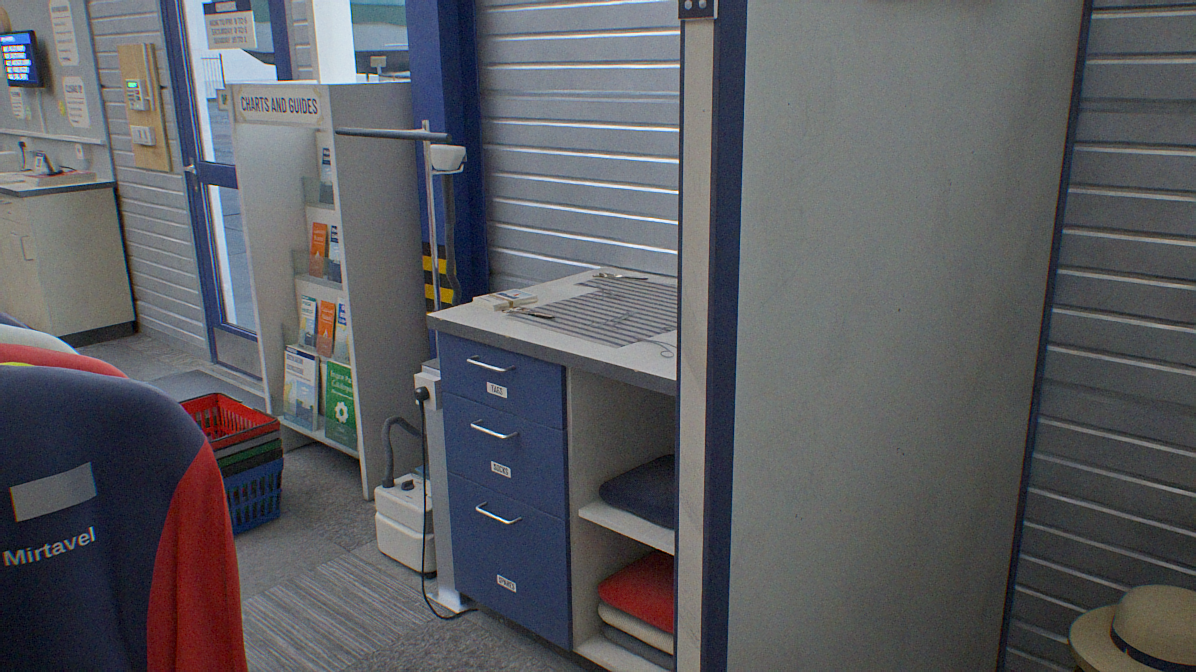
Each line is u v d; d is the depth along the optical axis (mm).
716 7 887
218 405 3363
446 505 2573
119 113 4915
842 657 1447
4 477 713
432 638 2509
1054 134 1780
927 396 1520
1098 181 1865
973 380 1683
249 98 3224
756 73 964
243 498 3074
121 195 5163
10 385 708
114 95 4905
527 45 2828
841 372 1254
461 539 2485
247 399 4309
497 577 2413
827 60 1070
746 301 1033
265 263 3511
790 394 1153
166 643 851
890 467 1453
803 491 1232
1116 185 1846
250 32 3914
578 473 2166
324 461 3634
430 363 2494
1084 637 1701
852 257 1214
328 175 3532
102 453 778
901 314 1374
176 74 4400
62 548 747
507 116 2957
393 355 3261
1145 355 1881
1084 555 2055
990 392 1774
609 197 2748
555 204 2910
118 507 806
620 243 2764
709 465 1030
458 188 3120
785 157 1039
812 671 1367
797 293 1119
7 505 722
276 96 3104
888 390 1390
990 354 1731
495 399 2248
